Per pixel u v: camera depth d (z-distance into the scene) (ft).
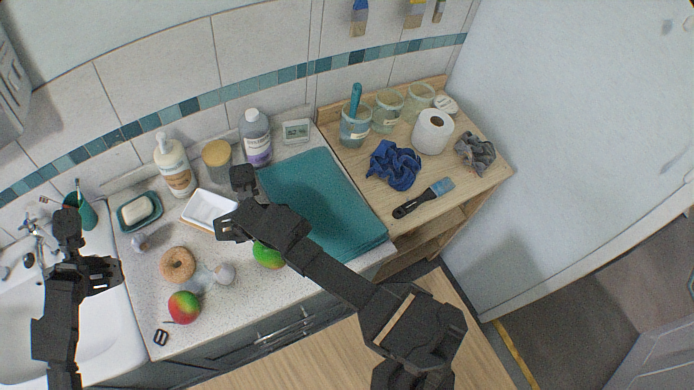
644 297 5.698
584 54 2.217
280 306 2.352
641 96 1.882
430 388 1.739
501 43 2.981
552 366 4.872
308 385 2.336
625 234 2.413
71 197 2.226
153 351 2.042
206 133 2.752
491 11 2.880
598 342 5.125
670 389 2.828
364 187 3.115
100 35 1.534
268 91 2.739
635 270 6.036
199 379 4.005
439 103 3.634
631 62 1.839
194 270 2.351
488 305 4.946
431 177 3.260
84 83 1.691
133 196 2.617
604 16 1.861
